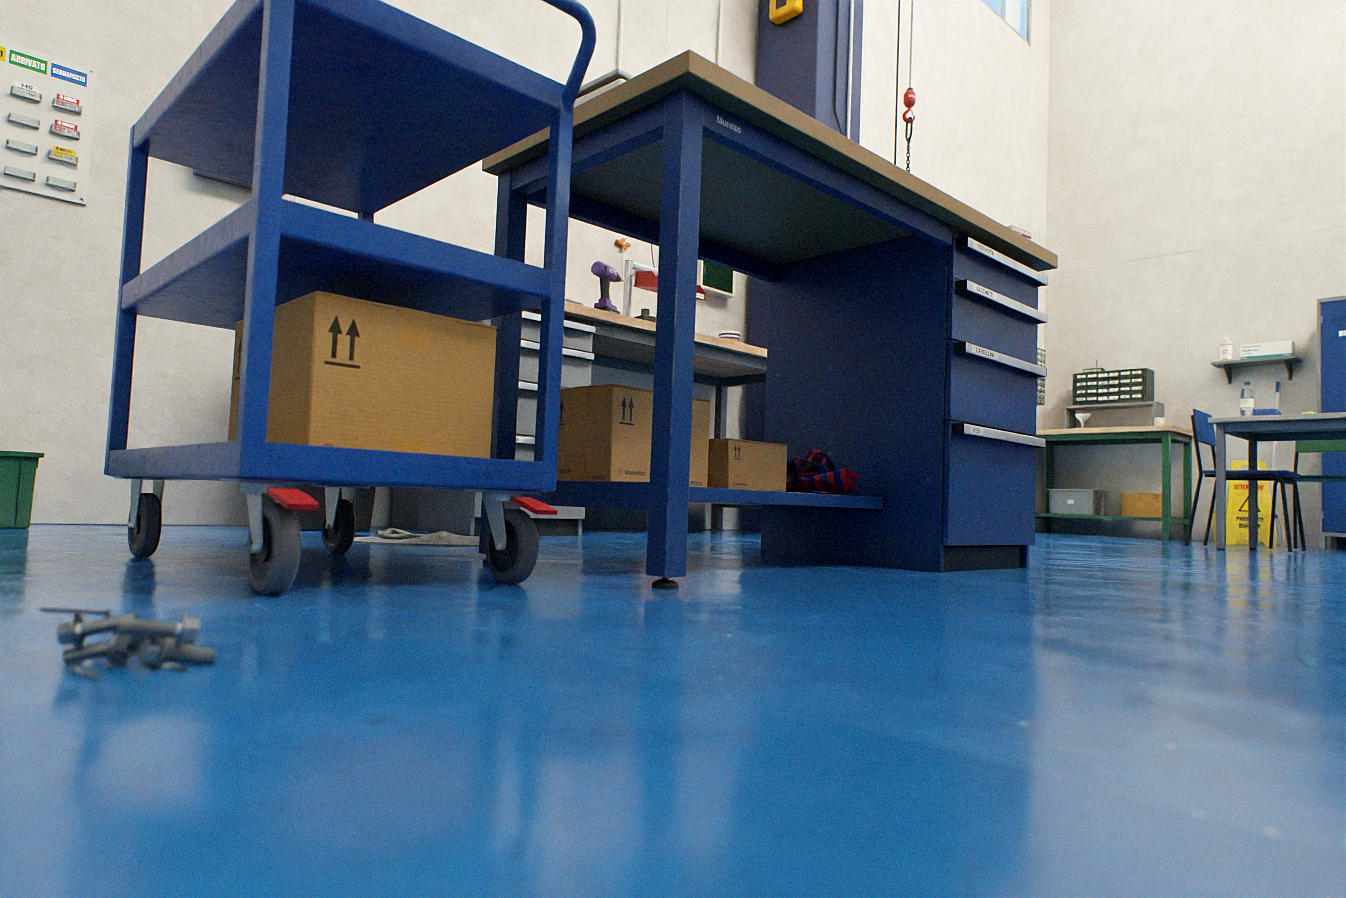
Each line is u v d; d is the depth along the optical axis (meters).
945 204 1.999
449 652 0.780
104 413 2.848
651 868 0.338
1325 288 6.567
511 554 1.402
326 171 1.783
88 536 2.217
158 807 0.384
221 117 1.545
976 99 7.204
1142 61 7.638
